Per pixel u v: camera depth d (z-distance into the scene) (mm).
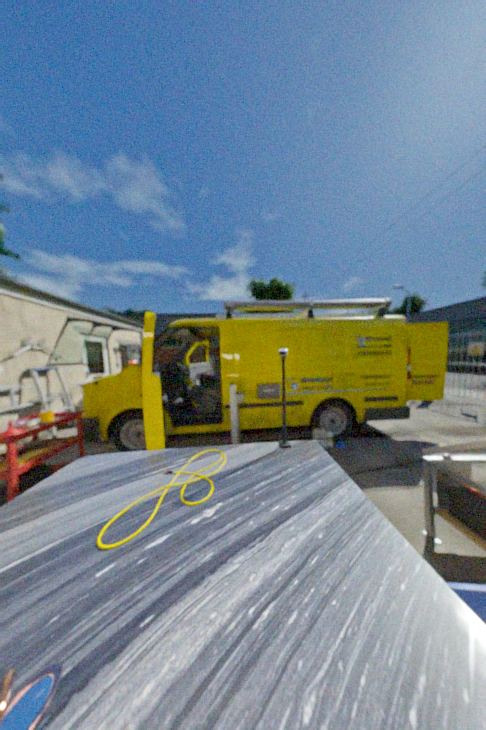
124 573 474
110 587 454
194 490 715
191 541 528
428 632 391
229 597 417
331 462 870
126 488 748
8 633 426
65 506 691
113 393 2560
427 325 3155
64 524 622
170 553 504
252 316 3680
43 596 463
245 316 3667
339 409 2924
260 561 475
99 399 2551
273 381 2763
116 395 2566
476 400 5026
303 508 621
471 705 341
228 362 2690
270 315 3716
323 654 357
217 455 955
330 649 362
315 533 540
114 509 654
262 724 312
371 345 2909
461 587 759
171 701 330
